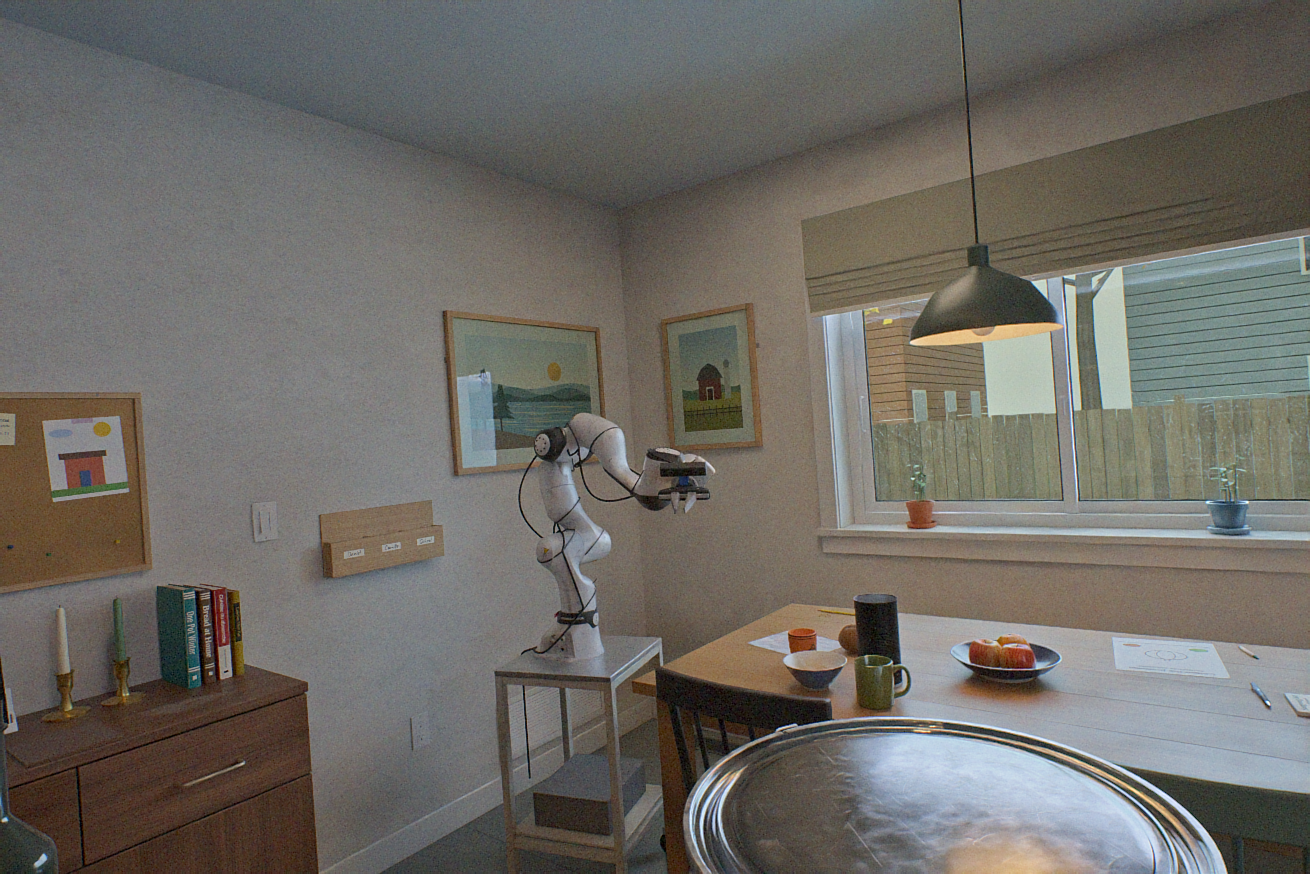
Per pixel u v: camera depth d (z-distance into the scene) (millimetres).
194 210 2114
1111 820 835
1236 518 2244
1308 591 2129
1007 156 2563
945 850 800
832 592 3023
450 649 2716
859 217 2824
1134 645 1897
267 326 2258
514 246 3082
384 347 2572
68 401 1846
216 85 2181
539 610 3075
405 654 2567
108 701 1776
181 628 1873
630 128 2692
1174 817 844
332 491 2392
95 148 1933
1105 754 1318
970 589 2694
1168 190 2237
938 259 2660
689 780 1625
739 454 3265
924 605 2798
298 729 1826
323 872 2284
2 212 1776
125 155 1986
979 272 1726
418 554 2563
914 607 2821
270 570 2223
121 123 1983
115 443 1918
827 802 919
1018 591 2597
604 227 3551
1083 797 889
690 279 3386
